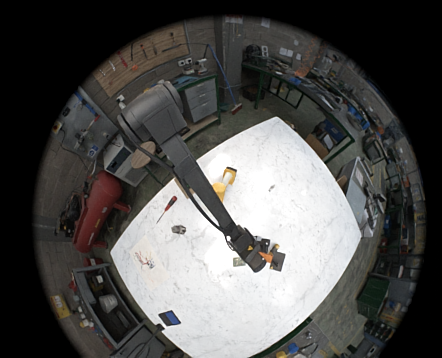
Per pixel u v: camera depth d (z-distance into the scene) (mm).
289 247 601
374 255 1309
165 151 136
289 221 616
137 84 482
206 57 600
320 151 1335
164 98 80
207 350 516
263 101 1677
